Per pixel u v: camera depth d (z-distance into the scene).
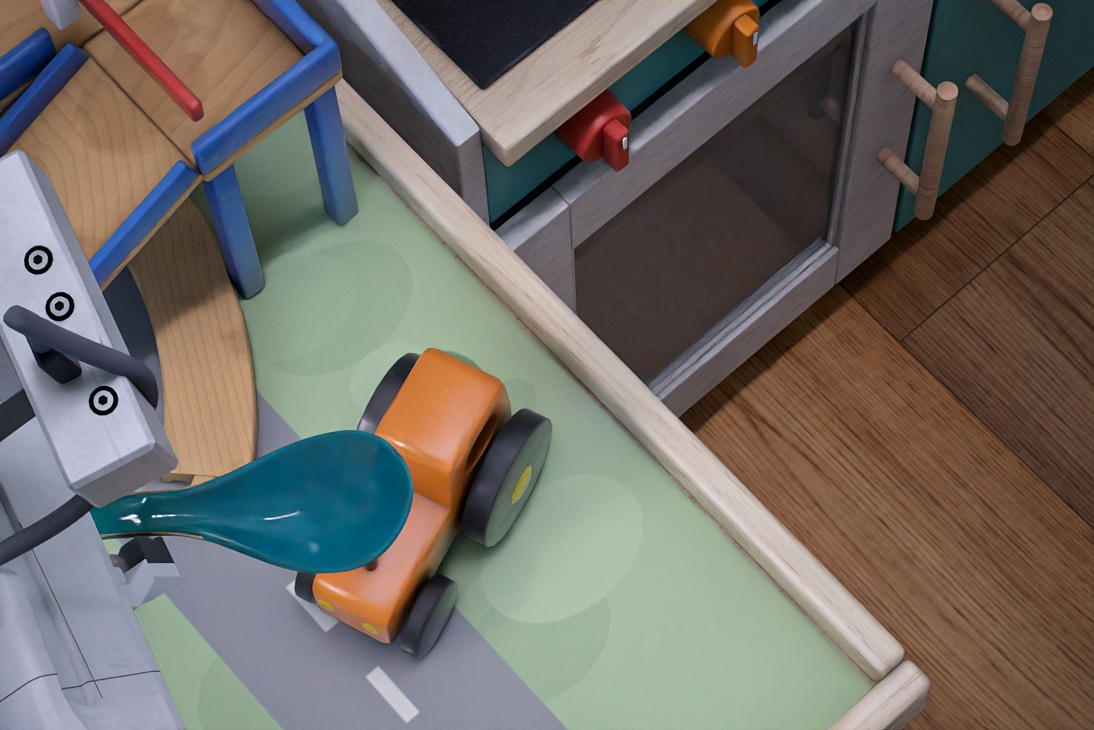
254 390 1.224
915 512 1.758
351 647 1.183
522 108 1.279
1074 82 1.884
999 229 1.839
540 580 1.193
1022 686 1.708
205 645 1.185
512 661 1.178
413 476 1.148
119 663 0.802
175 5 1.175
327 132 1.192
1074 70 1.804
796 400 1.793
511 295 1.230
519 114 1.278
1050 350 1.801
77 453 0.701
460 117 1.276
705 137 1.432
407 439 1.134
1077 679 1.708
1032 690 1.706
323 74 1.149
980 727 1.698
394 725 1.168
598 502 1.207
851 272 1.829
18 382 0.712
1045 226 1.839
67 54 1.153
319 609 1.191
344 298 1.252
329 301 1.252
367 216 1.269
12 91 1.158
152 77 1.125
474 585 1.193
